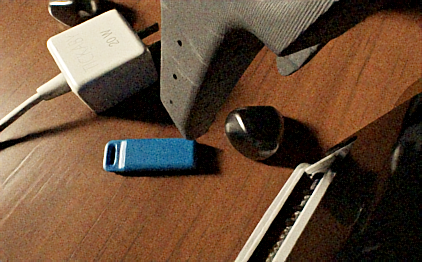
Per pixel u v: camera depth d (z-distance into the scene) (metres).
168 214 0.119
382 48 0.156
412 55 0.154
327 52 0.154
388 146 0.055
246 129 0.114
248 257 0.108
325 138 0.133
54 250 0.112
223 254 0.113
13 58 0.150
